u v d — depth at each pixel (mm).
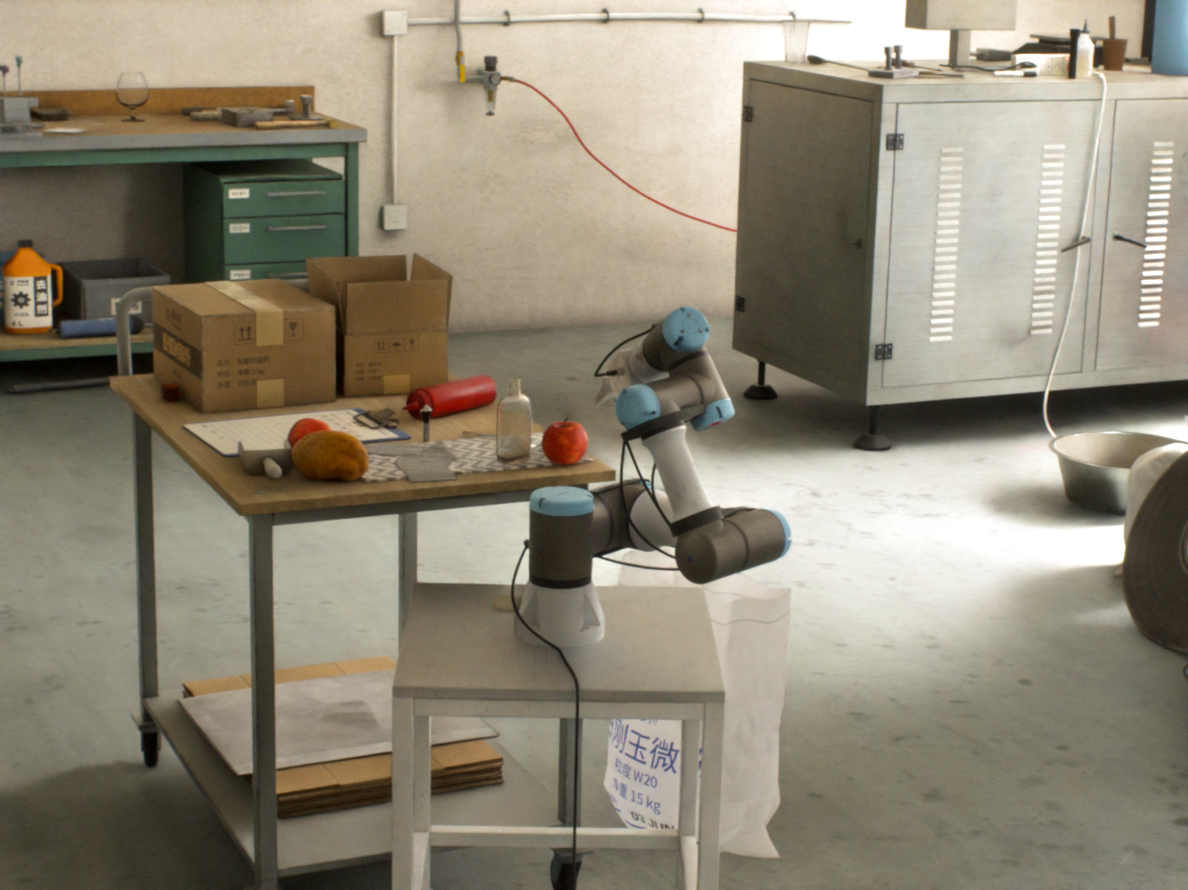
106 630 4905
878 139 6383
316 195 7287
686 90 8408
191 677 4629
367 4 7825
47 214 7543
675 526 2937
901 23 8719
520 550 5571
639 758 3823
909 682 4697
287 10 7714
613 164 8358
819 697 4598
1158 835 3951
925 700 4594
